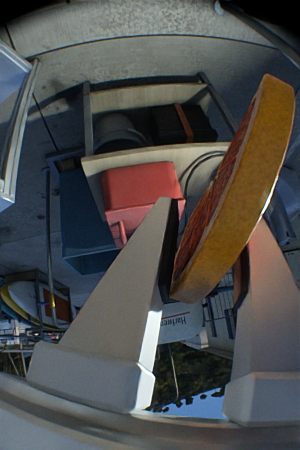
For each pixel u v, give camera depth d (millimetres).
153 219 76
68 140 1342
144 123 1159
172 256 77
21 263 3304
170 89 943
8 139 586
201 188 1083
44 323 4184
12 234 2393
